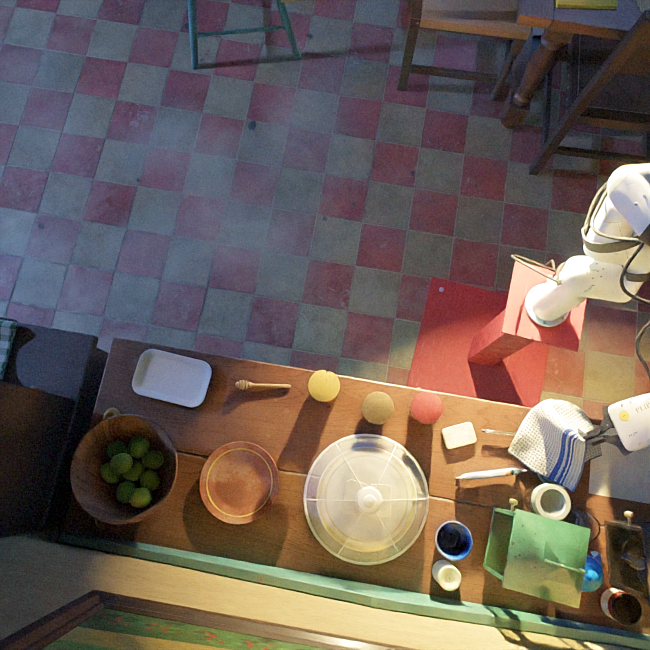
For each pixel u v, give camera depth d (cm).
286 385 147.6
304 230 252.4
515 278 169.3
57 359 153.6
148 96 267.1
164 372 148.4
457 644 108.2
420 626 116.5
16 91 267.1
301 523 140.8
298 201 255.5
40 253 249.0
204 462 143.9
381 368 238.5
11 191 255.6
